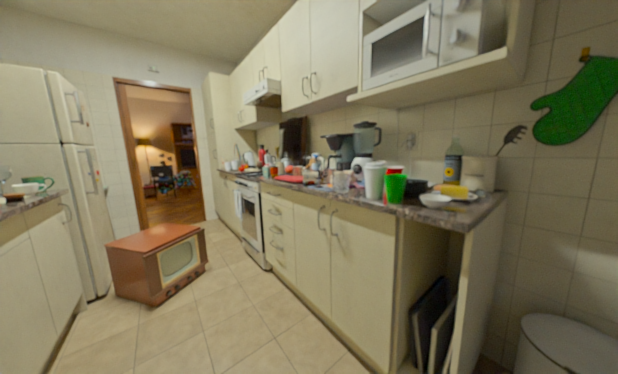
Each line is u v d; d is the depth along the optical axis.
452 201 0.738
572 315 0.792
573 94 0.703
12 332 0.775
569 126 0.718
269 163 2.486
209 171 3.215
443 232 1.005
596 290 0.739
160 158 6.213
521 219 0.873
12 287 0.808
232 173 2.138
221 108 2.657
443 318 0.803
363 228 0.844
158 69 2.652
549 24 0.750
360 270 0.887
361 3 0.992
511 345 0.952
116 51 2.418
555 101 0.736
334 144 1.379
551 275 0.823
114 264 1.490
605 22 0.660
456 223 0.541
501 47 0.808
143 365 1.040
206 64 3.019
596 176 0.709
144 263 1.339
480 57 0.603
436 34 0.709
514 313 0.929
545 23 0.757
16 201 0.928
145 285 1.420
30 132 1.228
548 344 0.672
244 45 2.747
